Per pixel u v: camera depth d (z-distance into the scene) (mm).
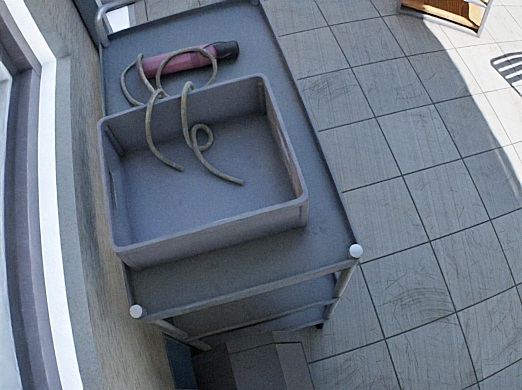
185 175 915
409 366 1514
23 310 672
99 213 937
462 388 1453
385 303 1617
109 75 1054
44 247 770
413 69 2044
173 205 890
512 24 2167
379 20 2189
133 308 787
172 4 2345
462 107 1939
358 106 1971
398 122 1925
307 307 1120
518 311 1545
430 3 2150
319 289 1158
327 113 1967
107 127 852
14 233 732
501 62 2044
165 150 943
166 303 817
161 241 732
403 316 1591
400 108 1954
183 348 1362
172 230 869
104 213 974
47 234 780
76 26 1055
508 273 1613
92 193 923
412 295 1620
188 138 885
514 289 1584
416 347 1540
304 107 948
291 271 826
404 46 2105
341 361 1545
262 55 1038
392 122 1927
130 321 934
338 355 1555
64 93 915
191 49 985
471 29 2146
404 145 1876
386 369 1518
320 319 1466
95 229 881
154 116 875
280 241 851
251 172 907
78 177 855
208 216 875
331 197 879
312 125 923
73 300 726
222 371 1028
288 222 819
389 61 2069
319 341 1581
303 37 2163
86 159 936
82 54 1075
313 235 851
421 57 2071
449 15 2109
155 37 1094
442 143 1869
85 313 716
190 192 899
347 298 1637
